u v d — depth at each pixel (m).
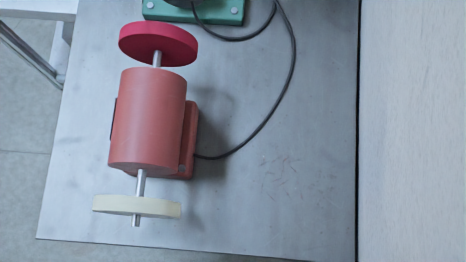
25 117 1.910
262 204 0.933
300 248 0.908
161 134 0.771
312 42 1.019
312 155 0.955
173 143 0.789
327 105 0.981
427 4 0.626
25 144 1.881
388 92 0.780
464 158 0.482
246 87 0.998
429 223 0.565
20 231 1.792
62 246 1.772
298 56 1.012
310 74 1.000
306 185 0.939
